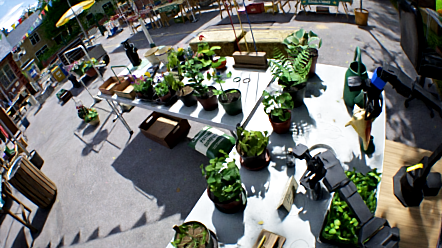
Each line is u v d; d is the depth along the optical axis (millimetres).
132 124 2725
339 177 499
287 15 3954
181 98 1291
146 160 2152
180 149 2114
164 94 1371
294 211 694
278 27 3571
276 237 600
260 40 2560
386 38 2416
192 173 1856
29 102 6786
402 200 588
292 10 4135
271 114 913
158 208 1690
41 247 1621
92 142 2766
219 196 657
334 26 3078
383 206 625
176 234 669
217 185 653
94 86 4506
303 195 725
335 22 3189
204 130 2045
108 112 3236
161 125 2368
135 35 6988
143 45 5440
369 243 371
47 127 4008
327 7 3541
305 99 1073
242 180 861
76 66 2759
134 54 2165
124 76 2165
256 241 647
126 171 2126
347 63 2262
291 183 715
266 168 864
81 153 2670
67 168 2536
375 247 335
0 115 3806
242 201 790
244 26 4062
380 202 643
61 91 5148
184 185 1788
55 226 1819
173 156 2075
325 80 1129
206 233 588
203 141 1948
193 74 1060
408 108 1491
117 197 1902
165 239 1463
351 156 756
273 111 865
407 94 419
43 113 4997
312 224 635
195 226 632
